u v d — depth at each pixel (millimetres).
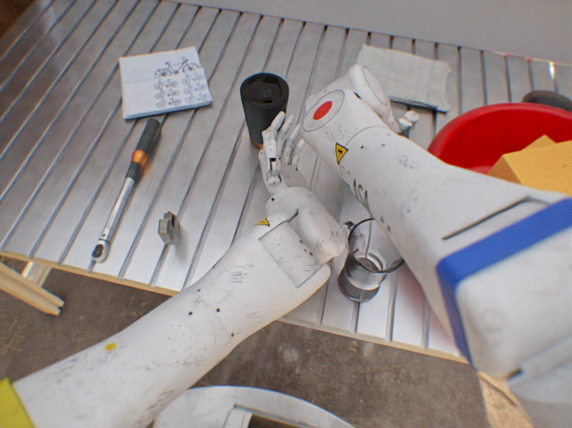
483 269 207
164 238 616
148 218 713
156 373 325
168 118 818
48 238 676
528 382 208
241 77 883
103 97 846
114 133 796
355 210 715
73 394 293
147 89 840
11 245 669
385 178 336
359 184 375
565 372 198
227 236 685
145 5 1013
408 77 881
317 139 451
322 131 448
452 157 710
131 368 317
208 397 889
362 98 495
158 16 990
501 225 228
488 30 902
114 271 649
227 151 778
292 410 917
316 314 620
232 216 705
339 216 714
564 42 883
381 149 366
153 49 940
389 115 643
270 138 580
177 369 336
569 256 203
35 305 1238
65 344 1288
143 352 328
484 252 214
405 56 908
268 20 989
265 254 411
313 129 463
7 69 886
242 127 819
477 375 1263
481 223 243
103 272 648
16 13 1248
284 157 653
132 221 696
